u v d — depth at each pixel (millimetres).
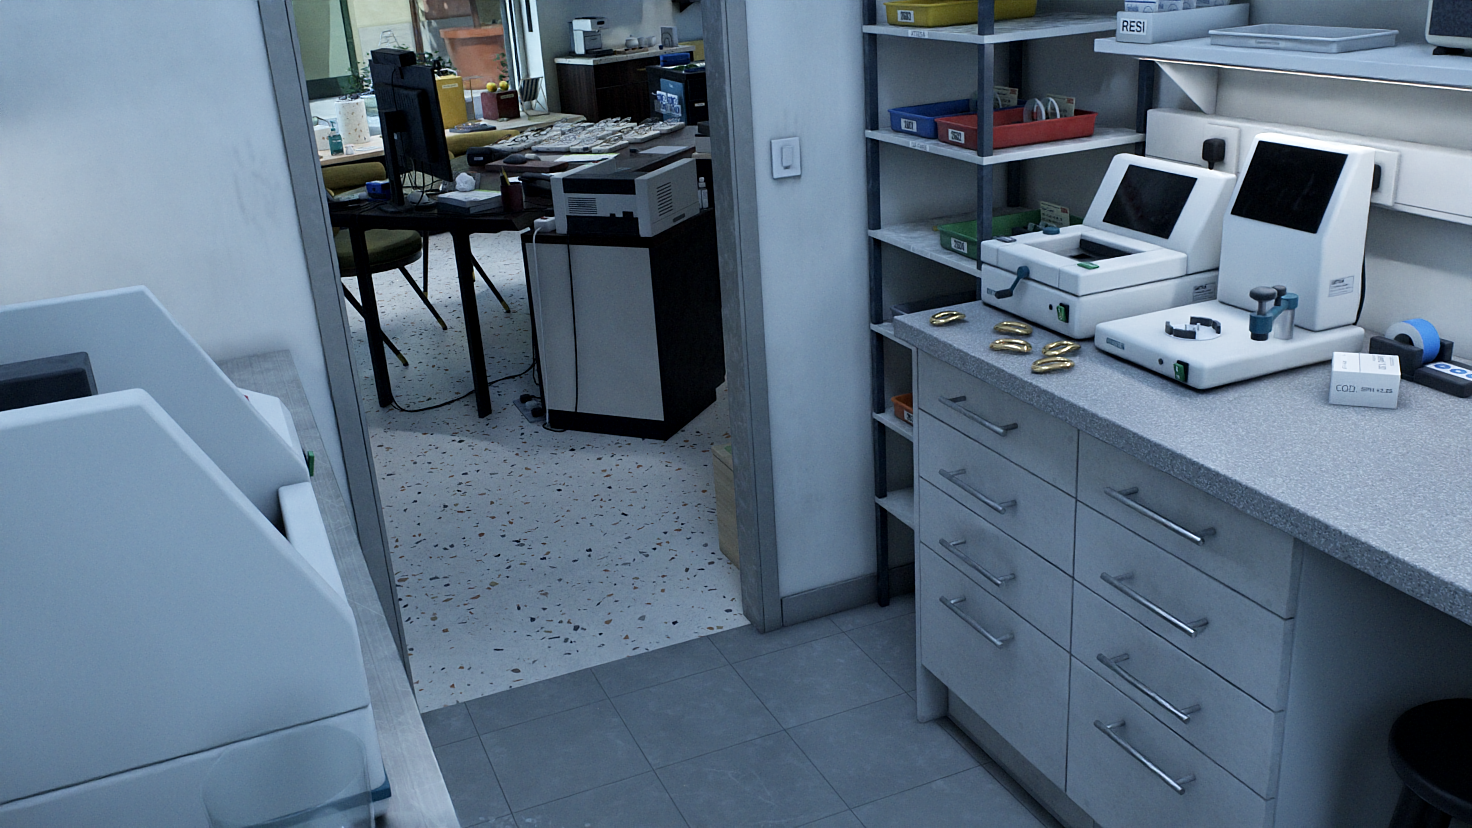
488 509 3947
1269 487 1638
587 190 4156
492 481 4149
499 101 8150
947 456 2430
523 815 2561
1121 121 2665
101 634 970
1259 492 1631
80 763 994
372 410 4860
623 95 8302
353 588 1540
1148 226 2337
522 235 4307
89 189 2286
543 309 4380
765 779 2618
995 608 2377
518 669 3073
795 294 2908
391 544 3760
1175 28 2233
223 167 2361
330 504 1778
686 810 2543
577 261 4255
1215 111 2417
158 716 1007
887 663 2994
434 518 3911
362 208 4611
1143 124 2547
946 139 2586
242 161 2370
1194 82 2375
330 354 2531
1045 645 2244
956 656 2555
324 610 1033
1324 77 2172
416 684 3040
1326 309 2024
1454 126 1968
